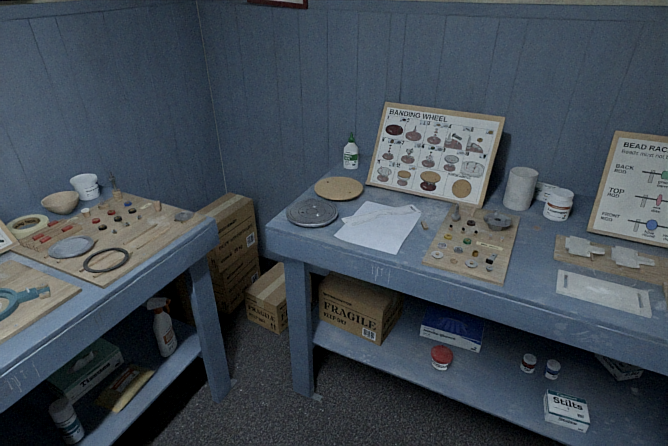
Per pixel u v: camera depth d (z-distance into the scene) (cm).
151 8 180.9
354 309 174.3
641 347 107.4
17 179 149.9
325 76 189.5
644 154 136.9
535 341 179.1
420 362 169.7
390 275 132.5
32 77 146.8
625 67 141.3
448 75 166.2
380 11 166.7
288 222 148.7
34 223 148.4
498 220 142.7
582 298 115.0
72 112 161.2
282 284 228.3
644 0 131.9
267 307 218.9
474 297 122.4
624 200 138.6
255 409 188.3
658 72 138.3
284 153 220.1
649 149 136.4
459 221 146.7
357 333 180.2
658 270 124.1
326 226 146.4
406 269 128.9
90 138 169.7
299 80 196.2
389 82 177.8
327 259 141.4
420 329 179.9
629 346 108.7
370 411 187.3
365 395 194.0
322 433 178.9
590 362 170.3
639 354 108.5
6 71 139.8
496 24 151.3
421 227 145.7
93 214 151.2
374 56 175.6
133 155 189.2
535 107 158.1
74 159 165.9
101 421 149.6
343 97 190.4
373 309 168.4
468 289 122.0
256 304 223.2
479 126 155.7
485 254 130.5
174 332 183.6
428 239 139.6
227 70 211.6
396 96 179.3
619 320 109.0
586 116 152.4
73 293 116.4
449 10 155.7
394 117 168.0
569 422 145.8
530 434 179.0
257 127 220.0
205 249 150.2
